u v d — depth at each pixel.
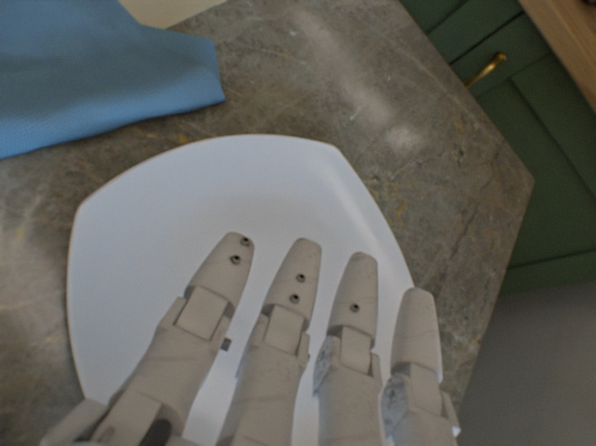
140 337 0.195
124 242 0.200
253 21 0.312
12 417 0.166
